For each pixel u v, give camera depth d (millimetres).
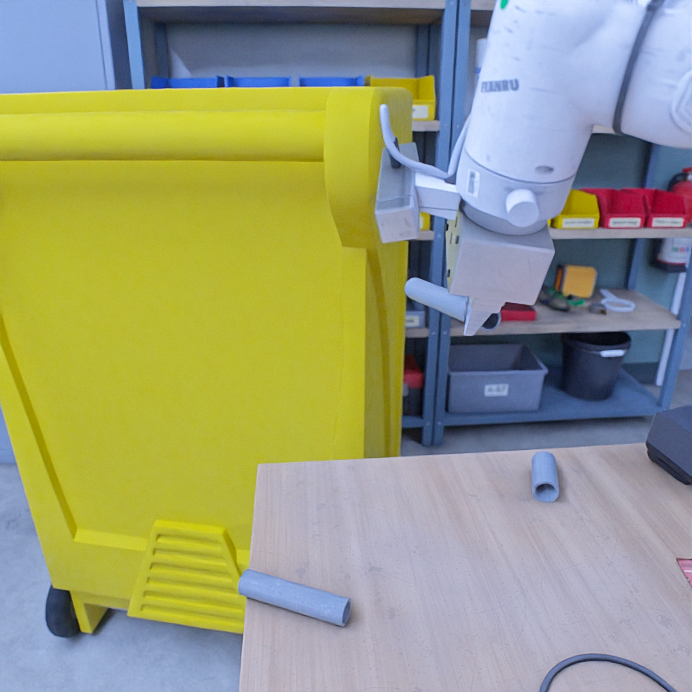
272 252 988
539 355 2766
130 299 1066
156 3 1697
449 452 2329
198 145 813
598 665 513
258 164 933
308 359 1057
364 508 721
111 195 992
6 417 1199
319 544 662
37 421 1214
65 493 1286
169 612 1318
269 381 1088
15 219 1038
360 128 747
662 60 294
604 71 305
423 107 1898
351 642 539
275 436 1135
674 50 291
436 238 2047
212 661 1446
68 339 1122
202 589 1286
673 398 2744
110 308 1080
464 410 2374
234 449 1162
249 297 1027
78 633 1515
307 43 2174
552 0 293
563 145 342
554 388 2578
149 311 1069
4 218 1041
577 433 2458
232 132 798
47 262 1062
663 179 2495
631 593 590
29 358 1155
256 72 2196
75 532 1318
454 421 2340
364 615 569
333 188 790
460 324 2225
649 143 2416
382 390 1394
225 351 1077
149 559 1280
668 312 2361
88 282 1065
